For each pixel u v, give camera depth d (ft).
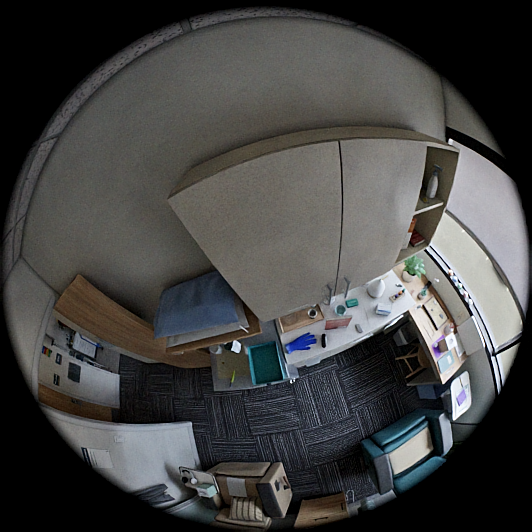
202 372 6.359
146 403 5.460
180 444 3.303
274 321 4.255
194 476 1.652
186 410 5.151
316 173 0.947
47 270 1.418
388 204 1.235
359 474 1.683
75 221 1.288
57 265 1.527
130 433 1.985
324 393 4.644
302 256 1.534
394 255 1.956
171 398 5.627
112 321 2.408
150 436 2.542
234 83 0.887
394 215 1.358
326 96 1.075
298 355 3.376
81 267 1.865
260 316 2.284
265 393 5.229
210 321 2.002
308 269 1.706
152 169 1.375
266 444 3.733
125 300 2.863
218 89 0.909
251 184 0.936
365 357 4.977
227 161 0.994
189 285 2.375
